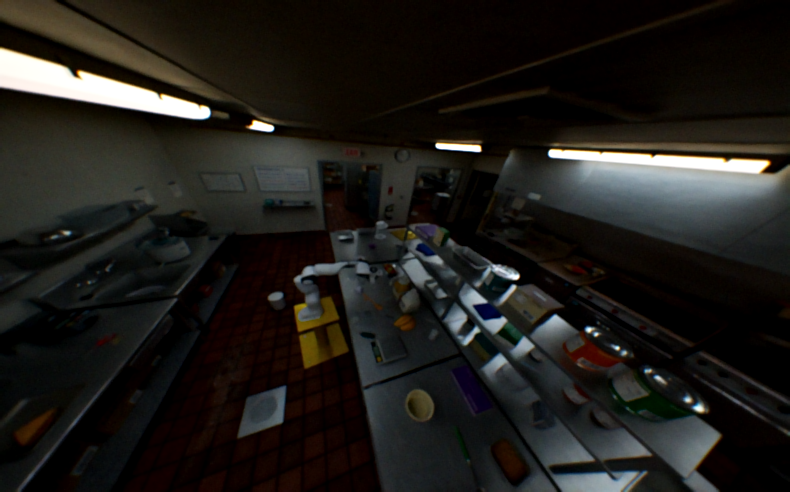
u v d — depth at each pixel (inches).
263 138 128.52
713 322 79.12
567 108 19.53
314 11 8.59
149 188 102.34
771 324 68.76
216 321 93.82
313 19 9.18
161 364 67.67
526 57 10.82
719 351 70.47
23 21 12.22
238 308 101.79
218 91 28.42
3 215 53.99
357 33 10.01
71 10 10.16
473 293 64.13
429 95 20.40
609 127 27.97
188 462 53.78
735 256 51.90
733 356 66.19
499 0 7.01
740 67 9.74
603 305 90.08
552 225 137.07
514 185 107.24
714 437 26.59
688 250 87.07
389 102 25.57
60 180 67.05
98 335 54.72
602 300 90.19
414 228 85.76
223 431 59.89
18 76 13.91
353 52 12.19
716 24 7.12
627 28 7.82
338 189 367.24
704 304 85.02
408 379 51.35
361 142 146.63
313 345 86.76
